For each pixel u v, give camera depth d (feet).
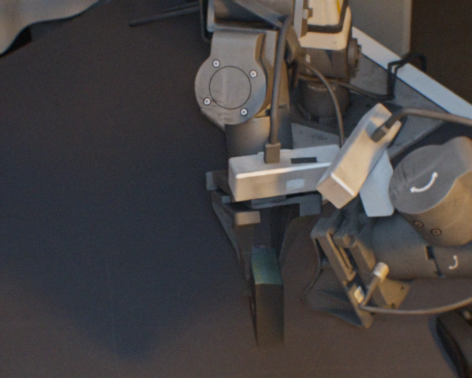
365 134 3.090
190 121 5.114
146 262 4.581
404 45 8.678
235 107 3.147
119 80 5.331
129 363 4.255
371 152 3.073
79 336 4.352
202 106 3.165
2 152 5.056
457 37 9.368
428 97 5.132
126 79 5.333
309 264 4.523
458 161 2.856
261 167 3.132
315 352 4.239
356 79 5.190
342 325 4.314
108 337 4.341
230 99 3.146
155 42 5.502
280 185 3.152
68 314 4.426
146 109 5.185
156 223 4.718
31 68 5.431
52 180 4.920
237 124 3.378
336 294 3.340
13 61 5.476
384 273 3.172
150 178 4.892
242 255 3.592
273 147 3.112
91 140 5.072
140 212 4.764
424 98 5.080
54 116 5.193
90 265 4.587
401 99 5.084
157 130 5.088
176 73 5.339
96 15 5.674
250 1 3.294
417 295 4.386
